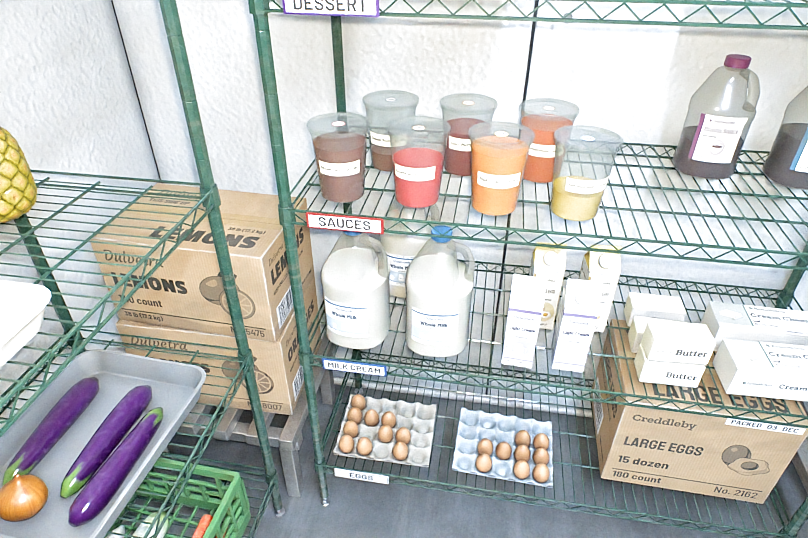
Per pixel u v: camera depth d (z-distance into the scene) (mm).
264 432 1389
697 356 1149
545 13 1225
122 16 1392
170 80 1468
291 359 1460
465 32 1275
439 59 1319
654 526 1569
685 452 1365
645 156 1339
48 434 1014
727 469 1371
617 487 1670
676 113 1296
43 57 1191
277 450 1780
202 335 1389
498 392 1730
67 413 1053
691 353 1146
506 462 1497
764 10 1152
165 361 1149
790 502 1629
